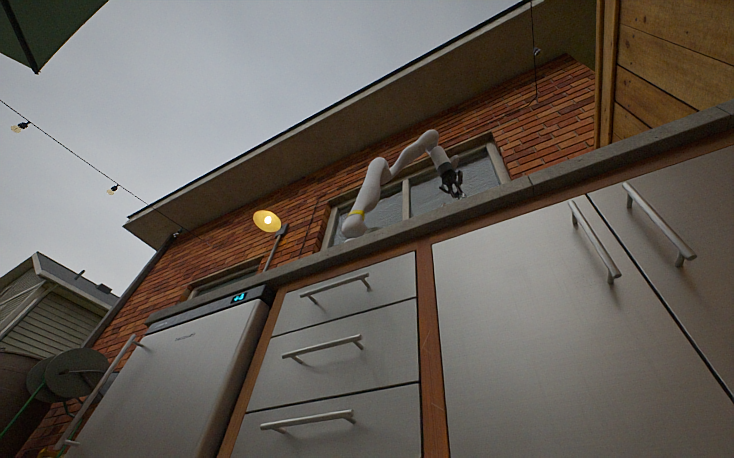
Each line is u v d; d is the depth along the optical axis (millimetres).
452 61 2515
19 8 1458
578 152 1651
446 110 2780
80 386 2087
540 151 1797
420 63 2593
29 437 2297
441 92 2683
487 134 2224
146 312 2837
